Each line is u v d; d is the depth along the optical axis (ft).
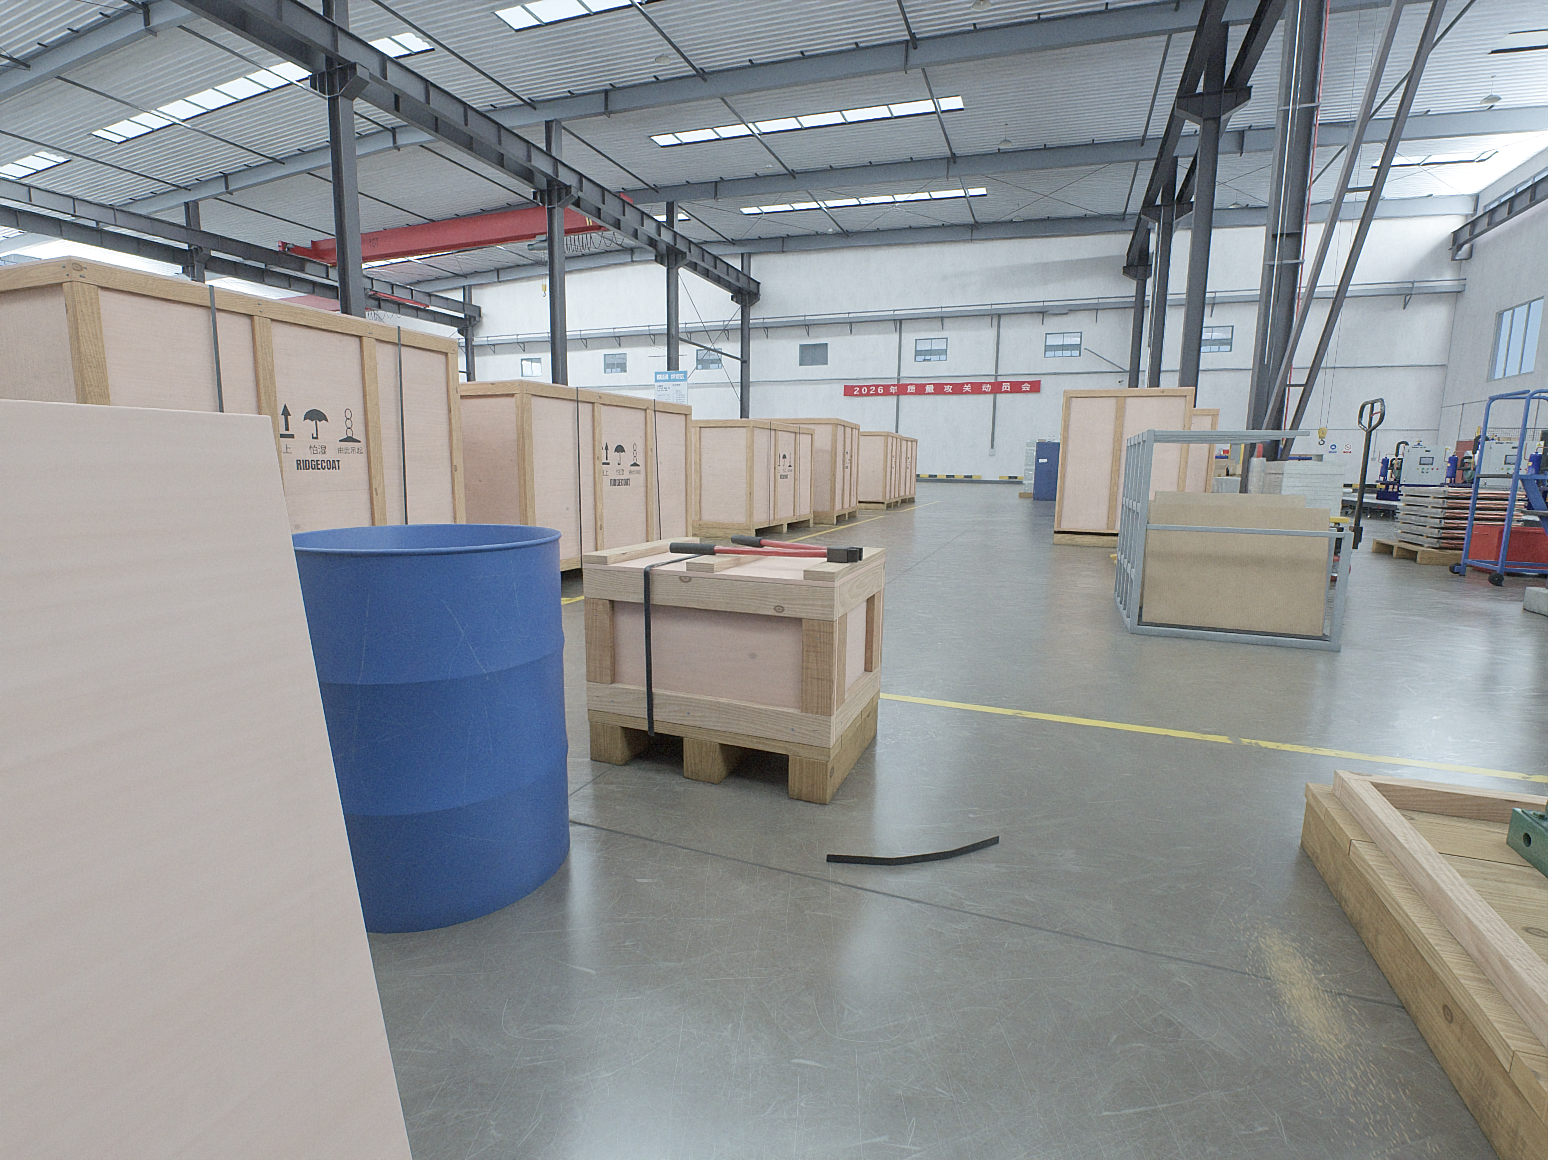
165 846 0.878
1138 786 5.390
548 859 4.068
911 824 4.779
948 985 3.285
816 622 4.870
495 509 12.936
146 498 0.886
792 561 5.771
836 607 4.854
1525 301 72.613
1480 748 6.181
